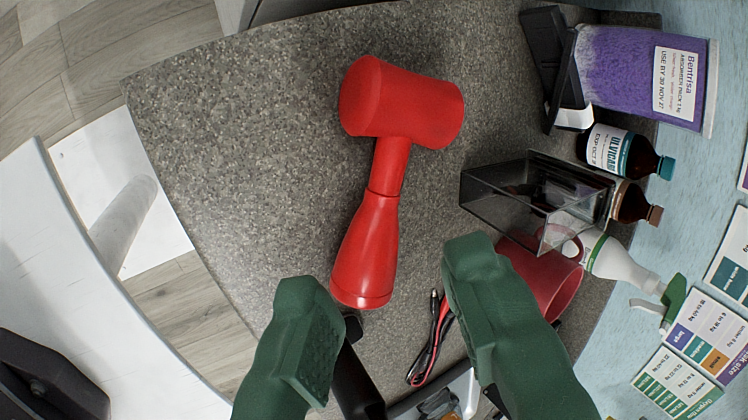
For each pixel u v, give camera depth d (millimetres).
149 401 268
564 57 205
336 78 184
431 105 167
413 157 233
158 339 249
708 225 236
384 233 194
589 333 513
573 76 225
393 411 372
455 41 210
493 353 61
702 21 151
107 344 223
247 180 184
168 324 1120
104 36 652
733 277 191
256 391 71
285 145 187
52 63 583
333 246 232
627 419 421
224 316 1232
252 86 164
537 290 269
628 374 426
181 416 298
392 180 188
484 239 84
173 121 151
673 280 273
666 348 325
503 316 68
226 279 202
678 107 171
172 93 145
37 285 170
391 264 202
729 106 162
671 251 311
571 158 352
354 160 212
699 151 230
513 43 235
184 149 160
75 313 198
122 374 241
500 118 261
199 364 1265
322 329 95
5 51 446
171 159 158
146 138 147
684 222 279
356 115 160
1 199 134
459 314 76
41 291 174
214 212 182
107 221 537
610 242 365
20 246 154
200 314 1175
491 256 80
